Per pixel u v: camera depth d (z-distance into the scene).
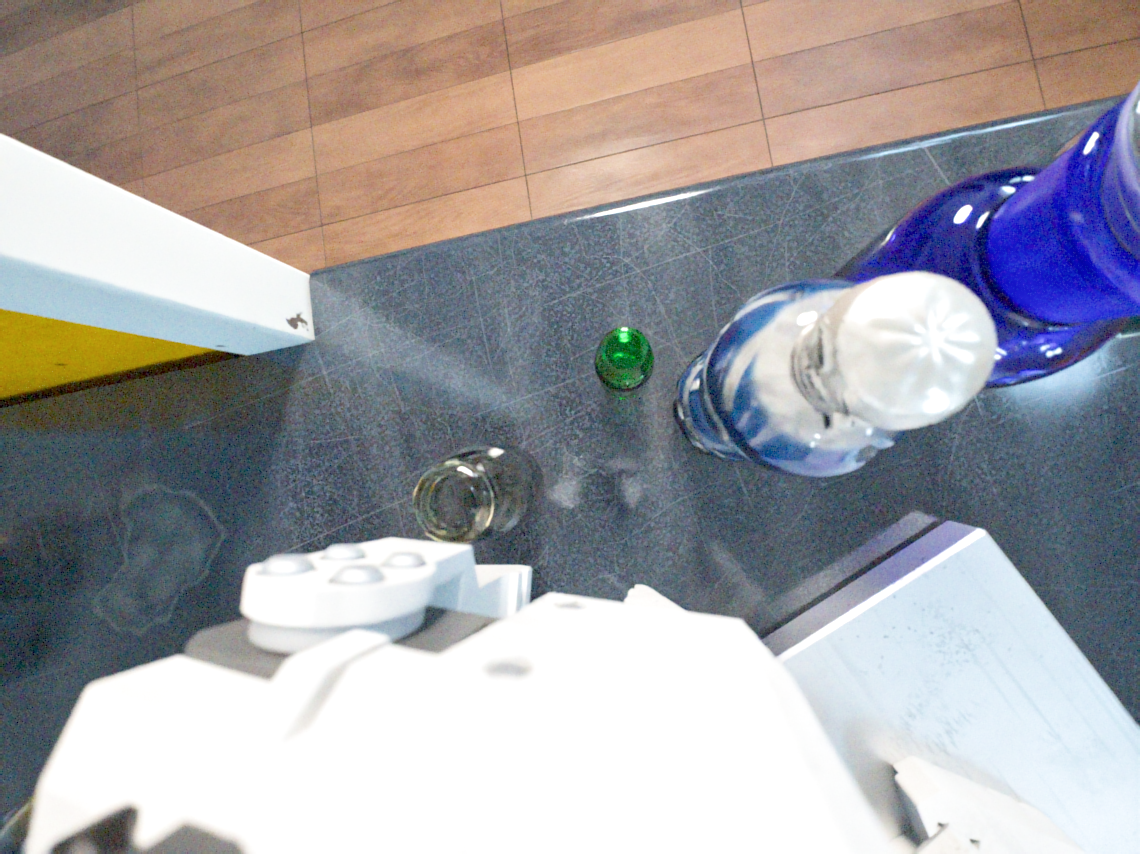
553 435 0.182
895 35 0.917
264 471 0.202
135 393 0.215
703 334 0.174
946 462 0.159
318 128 1.126
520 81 1.044
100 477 0.217
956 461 0.158
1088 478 0.151
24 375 0.205
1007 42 0.882
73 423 0.221
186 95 1.197
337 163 1.114
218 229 1.164
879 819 0.142
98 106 1.245
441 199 1.066
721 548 0.170
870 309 0.058
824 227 0.168
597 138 1.010
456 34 1.075
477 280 0.189
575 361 0.181
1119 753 0.132
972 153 0.160
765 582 0.167
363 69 1.112
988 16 0.889
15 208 0.107
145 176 1.209
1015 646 0.138
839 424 0.071
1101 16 0.856
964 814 0.125
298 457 0.200
